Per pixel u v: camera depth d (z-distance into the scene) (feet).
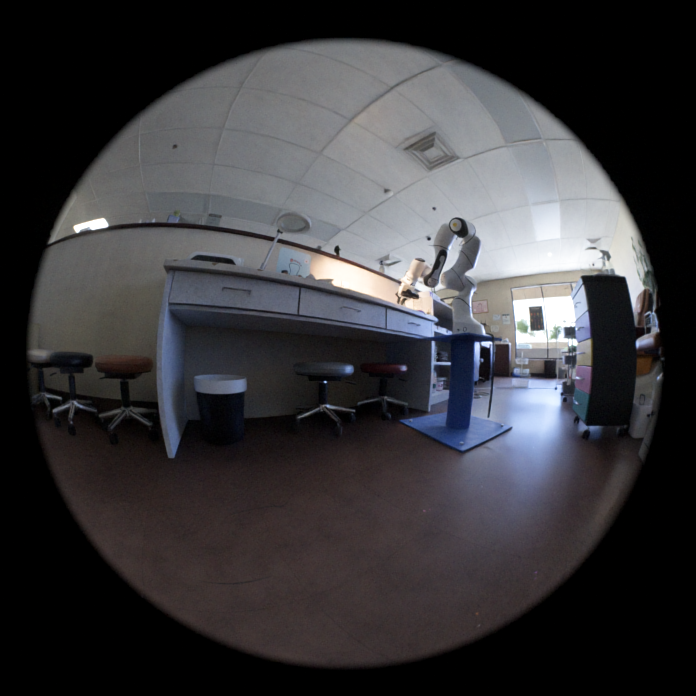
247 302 2.089
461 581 0.392
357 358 5.048
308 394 4.239
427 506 1.231
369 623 0.230
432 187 6.031
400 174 5.630
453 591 0.337
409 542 0.856
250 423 3.172
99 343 1.542
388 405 4.848
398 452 2.363
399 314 3.676
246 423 3.141
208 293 1.805
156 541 0.373
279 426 3.208
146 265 2.110
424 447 2.455
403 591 0.440
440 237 2.981
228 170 4.670
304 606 0.342
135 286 2.021
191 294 1.683
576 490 0.531
